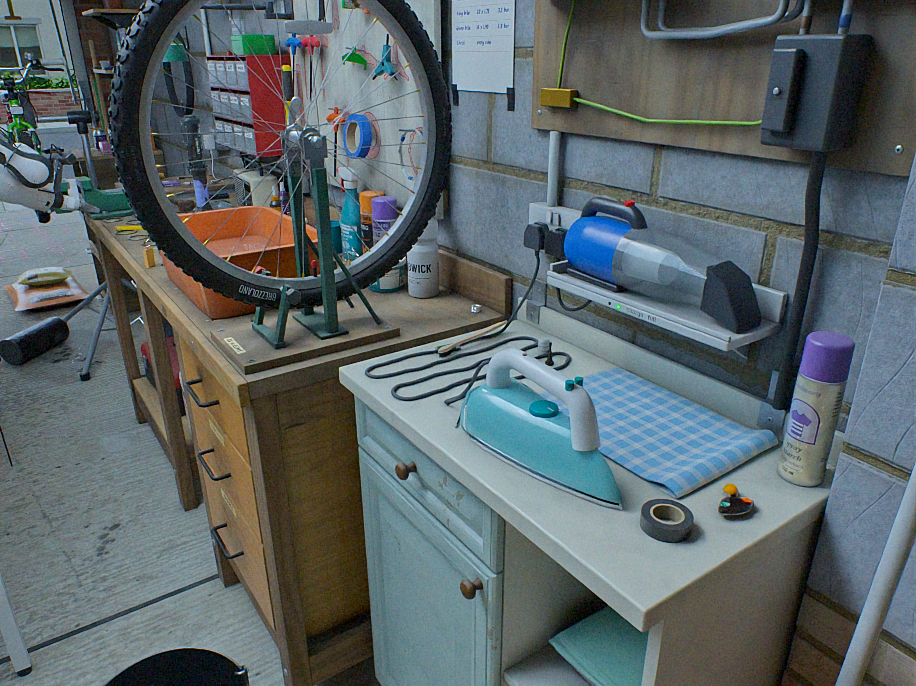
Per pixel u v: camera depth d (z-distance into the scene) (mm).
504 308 1512
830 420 875
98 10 3569
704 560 785
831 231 903
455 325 1463
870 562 851
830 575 902
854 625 892
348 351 1339
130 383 2812
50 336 3574
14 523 2281
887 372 782
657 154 1106
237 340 1347
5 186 1988
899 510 745
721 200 1029
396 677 1482
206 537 2213
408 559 1269
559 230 1270
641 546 809
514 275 1491
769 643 966
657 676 794
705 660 857
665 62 1038
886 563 759
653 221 1144
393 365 1279
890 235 844
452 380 1219
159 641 1821
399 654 1427
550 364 1270
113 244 2105
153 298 1720
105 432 2829
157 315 2069
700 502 886
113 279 2645
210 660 1520
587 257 1124
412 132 1624
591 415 875
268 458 1304
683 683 842
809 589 937
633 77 1094
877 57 798
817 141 818
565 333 1371
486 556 1016
